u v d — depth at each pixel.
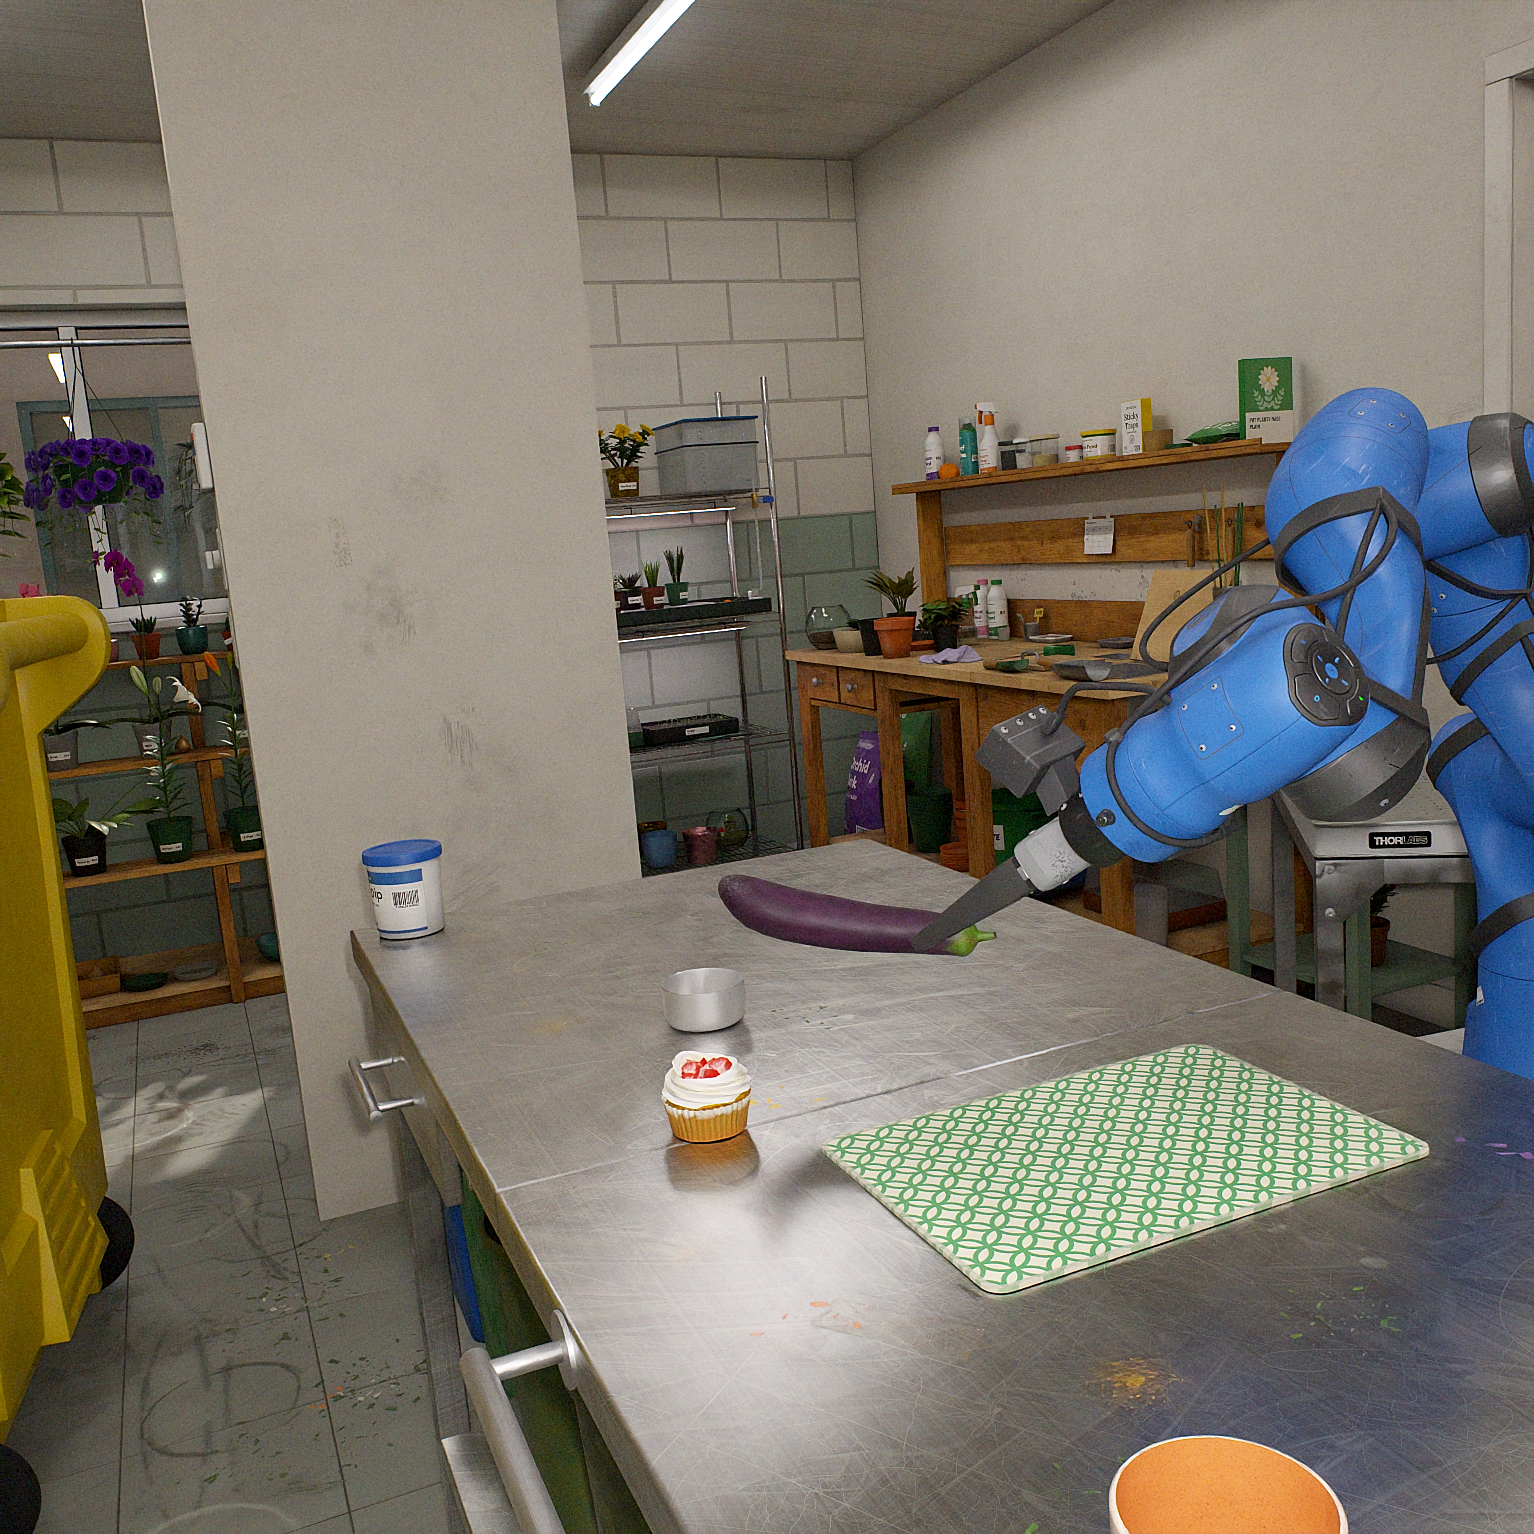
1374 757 0.928
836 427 5.615
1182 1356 0.721
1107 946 1.395
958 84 4.655
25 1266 2.067
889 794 4.540
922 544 5.190
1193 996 1.237
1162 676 3.467
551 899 1.763
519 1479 0.687
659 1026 1.272
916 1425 0.683
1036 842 0.986
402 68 2.676
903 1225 0.878
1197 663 0.922
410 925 1.629
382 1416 2.209
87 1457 2.166
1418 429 1.125
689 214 5.273
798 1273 0.831
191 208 2.565
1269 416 3.531
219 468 2.636
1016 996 1.274
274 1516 1.995
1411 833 2.181
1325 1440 0.648
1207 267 3.803
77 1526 2.009
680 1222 0.905
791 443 5.548
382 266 2.705
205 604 4.897
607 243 5.168
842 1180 0.944
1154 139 3.923
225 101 2.565
